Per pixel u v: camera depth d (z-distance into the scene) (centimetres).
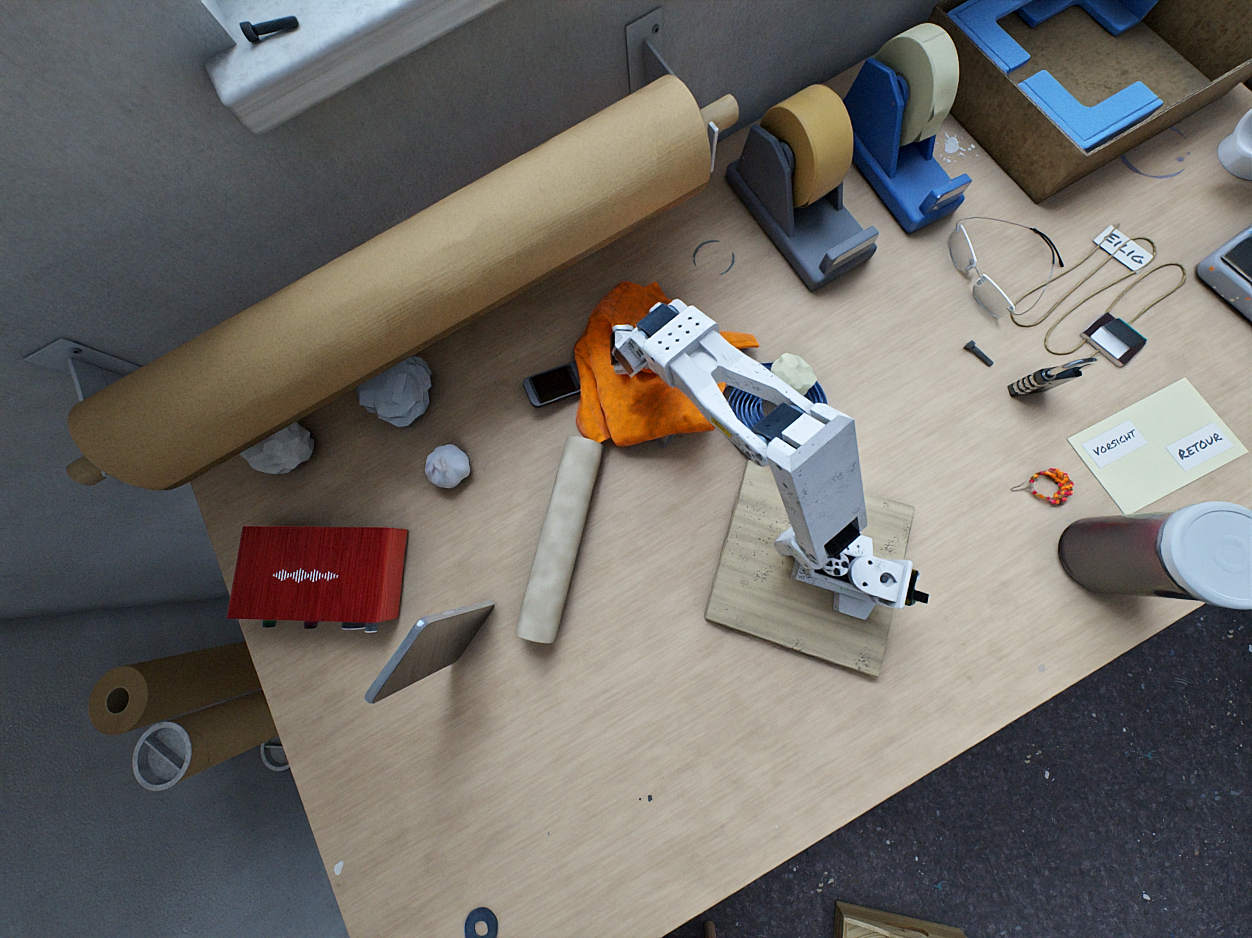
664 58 48.8
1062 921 112.9
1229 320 51.8
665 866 46.0
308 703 52.1
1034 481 50.2
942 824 118.9
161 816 79.4
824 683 48.0
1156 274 53.5
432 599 53.2
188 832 81.6
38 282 37.8
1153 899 112.3
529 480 55.0
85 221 35.9
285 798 99.9
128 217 37.1
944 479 51.0
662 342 35.1
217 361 38.4
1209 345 51.4
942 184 52.2
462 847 47.9
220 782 90.3
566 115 48.7
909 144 56.6
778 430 30.4
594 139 39.4
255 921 83.6
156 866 75.4
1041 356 52.8
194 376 38.4
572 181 39.5
